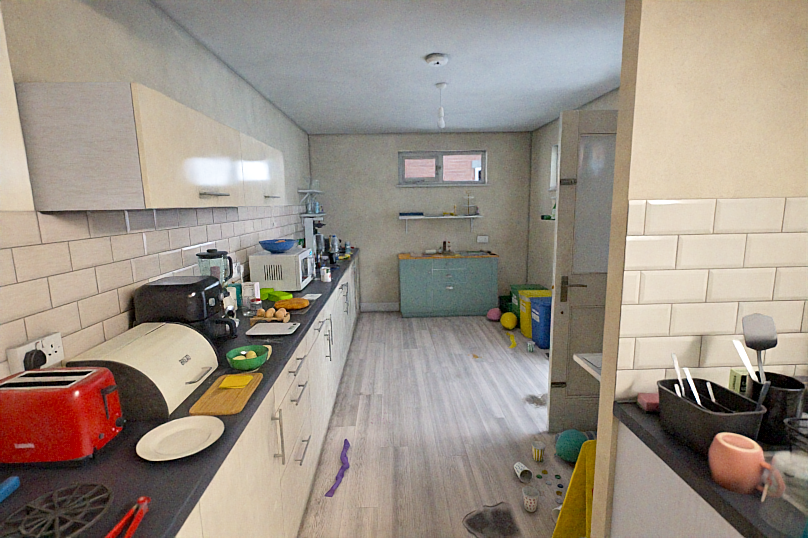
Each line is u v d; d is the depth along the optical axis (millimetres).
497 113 4251
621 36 2297
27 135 1163
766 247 1150
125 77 1626
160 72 1878
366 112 4094
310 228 4355
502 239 5603
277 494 1541
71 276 1318
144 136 1182
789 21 1060
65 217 1299
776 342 1043
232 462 1123
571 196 2402
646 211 1125
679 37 1057
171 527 776
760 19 1057
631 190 1118
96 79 1463
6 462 935
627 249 1137
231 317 2045
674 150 1104
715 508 837
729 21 1055
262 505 1366
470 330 4798
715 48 1065
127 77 1638
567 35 2270
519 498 2074
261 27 2097
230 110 2705
